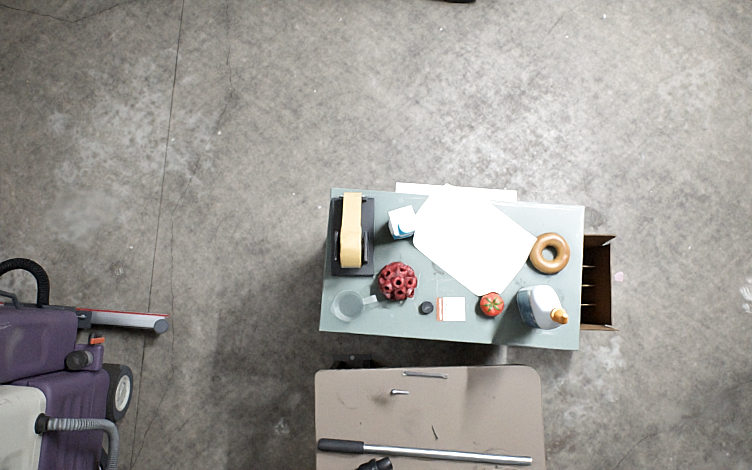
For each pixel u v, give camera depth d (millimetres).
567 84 2473
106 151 2450
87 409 1976
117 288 2392
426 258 1600
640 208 2420
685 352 2360
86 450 1988
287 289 2390
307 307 2382
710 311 2377
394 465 1652
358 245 1452
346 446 1626
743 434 2328
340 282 1594
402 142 2450
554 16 2504
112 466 1932
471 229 1606
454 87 2473
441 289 1591
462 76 2478
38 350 1836
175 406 2344
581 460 2319
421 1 2512
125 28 2503
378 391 1672
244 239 2411
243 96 2472
